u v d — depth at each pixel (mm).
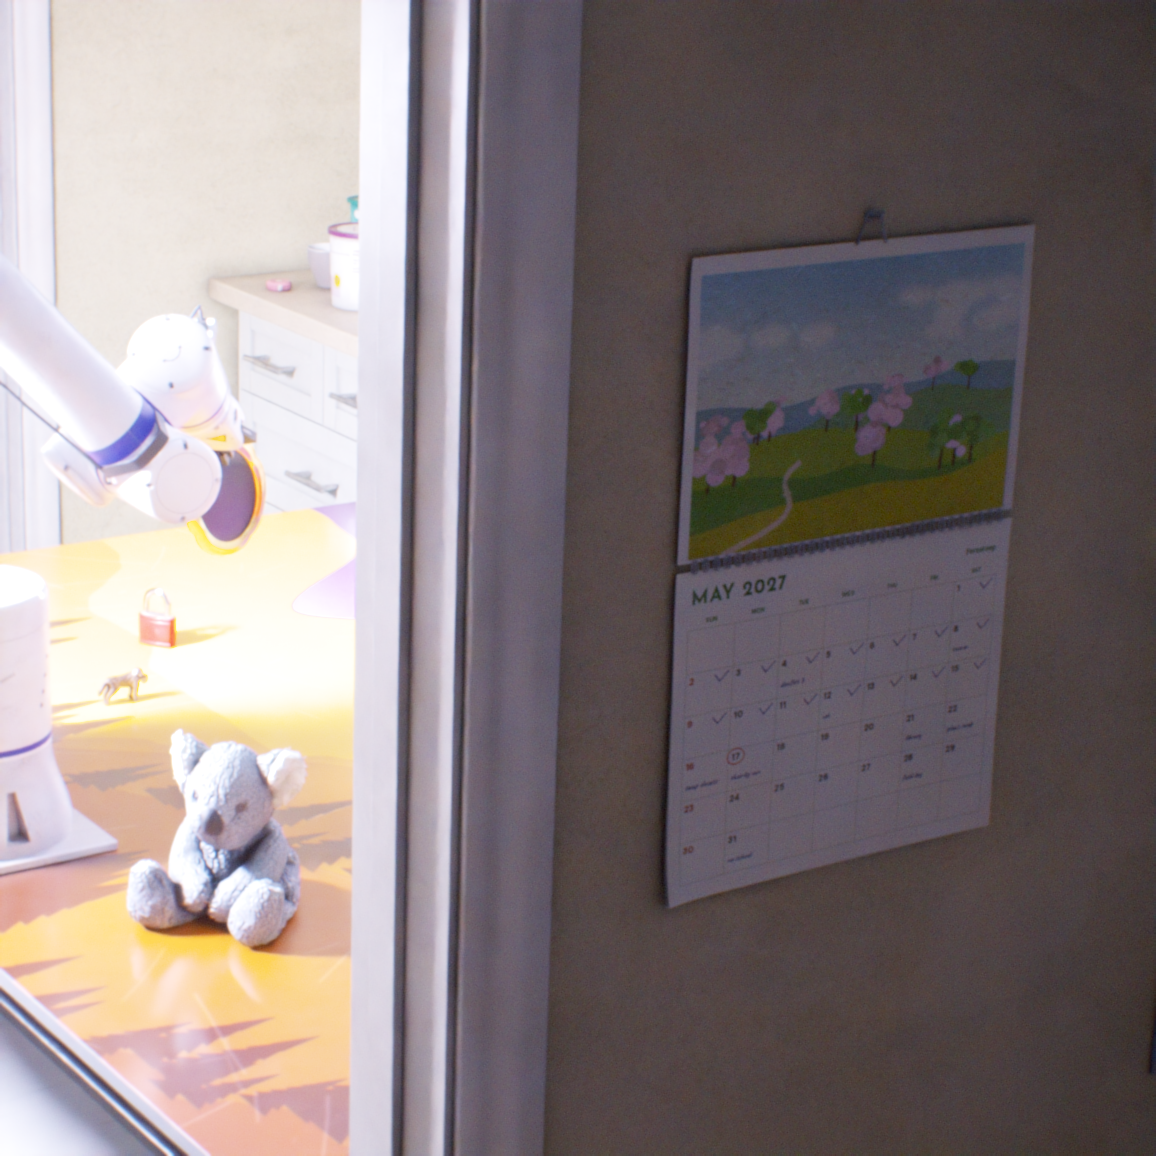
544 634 1724
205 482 3174
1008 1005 2081
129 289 5206
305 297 5154
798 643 1858
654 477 1759
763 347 1774
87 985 2804
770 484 1808
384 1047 1840
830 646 1875
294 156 5325
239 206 5288
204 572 4102
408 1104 1841
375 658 1774
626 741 1805
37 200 5041
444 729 1732
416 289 1684
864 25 1756
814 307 1789
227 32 5177
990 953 2054
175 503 3160
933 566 1910
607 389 1720
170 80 5139
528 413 1675
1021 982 2082
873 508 1865
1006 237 1866
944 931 2020
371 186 1711
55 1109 3605
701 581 1798
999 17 1816
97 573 4079
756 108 1726
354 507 4451
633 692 1797
